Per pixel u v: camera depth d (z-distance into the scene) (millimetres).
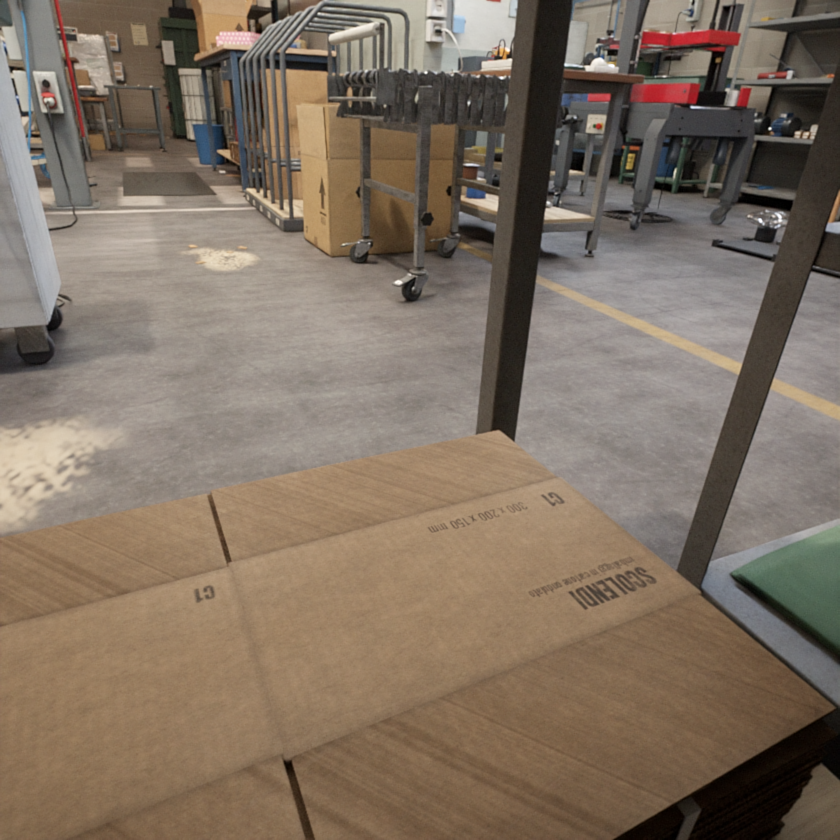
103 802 284
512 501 516
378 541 462
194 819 279
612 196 4953
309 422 1258
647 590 425
